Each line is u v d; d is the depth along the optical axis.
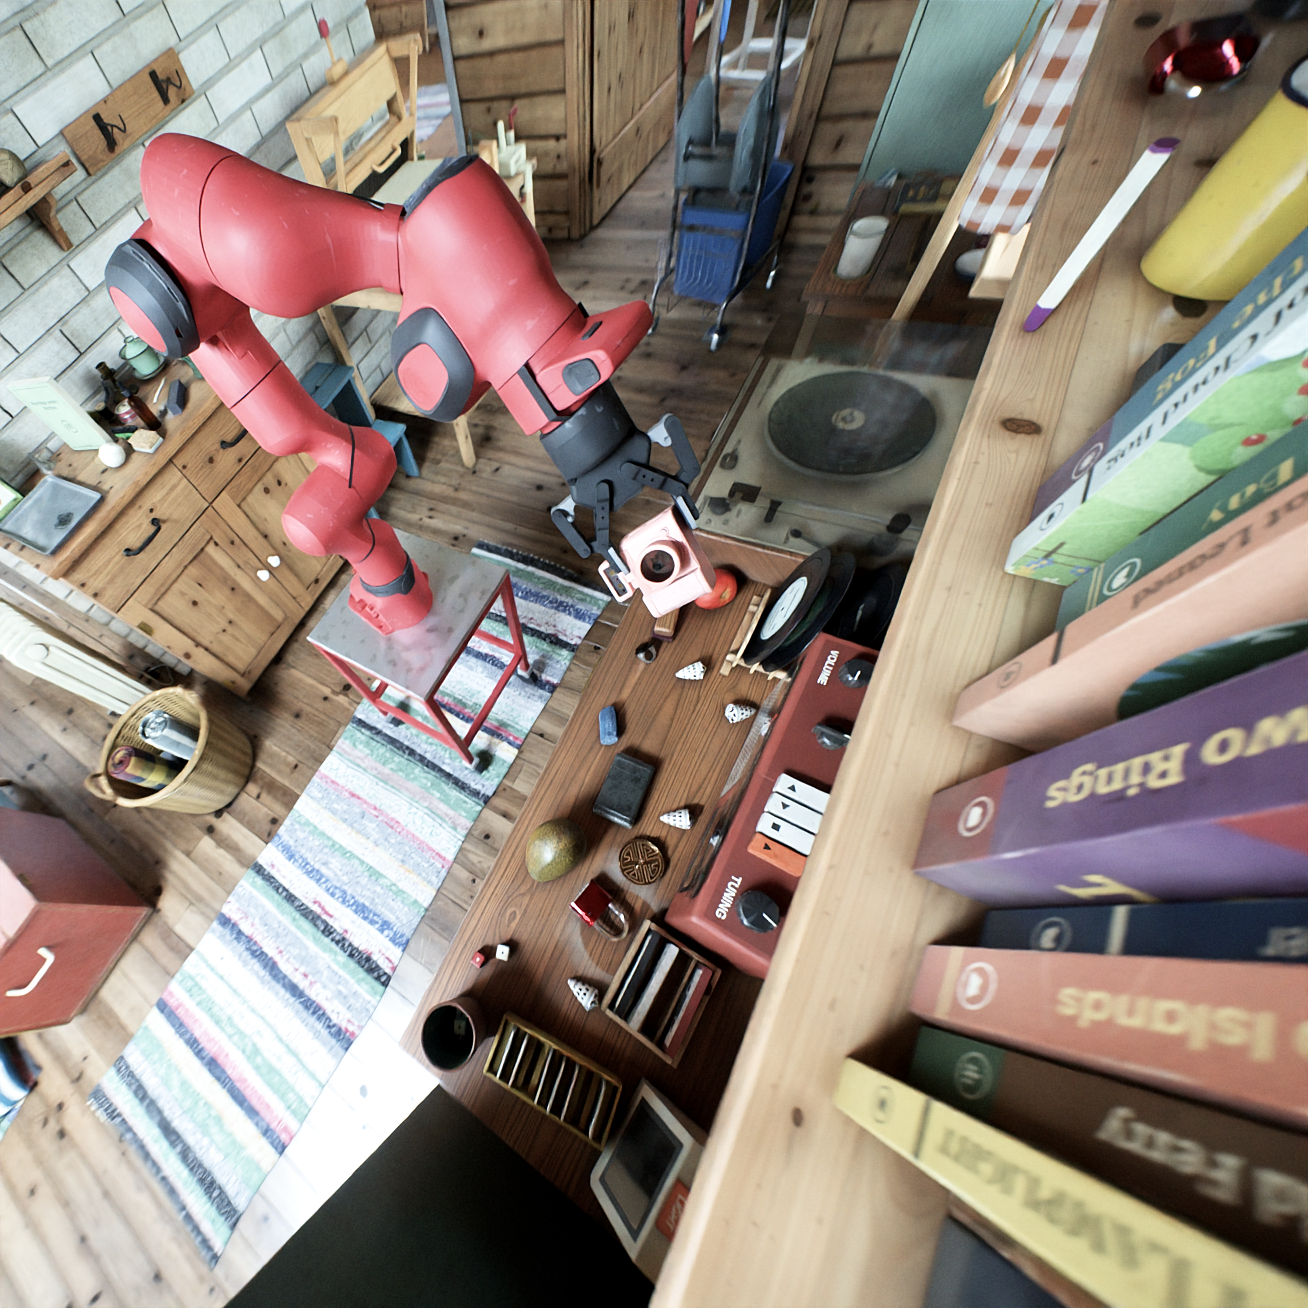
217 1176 1.257
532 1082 0.569
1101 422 0.265
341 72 1.394
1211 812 0.106
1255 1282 0.070
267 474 1.539
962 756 0.217
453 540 1.970
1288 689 0.102
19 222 1.156
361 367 2.134
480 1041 0.581
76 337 1.319
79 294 1.291
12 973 1.270
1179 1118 0.102
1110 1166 0.110
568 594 1.733
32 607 2.434
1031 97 0.578
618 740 0.732
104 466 1.278
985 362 0.309
